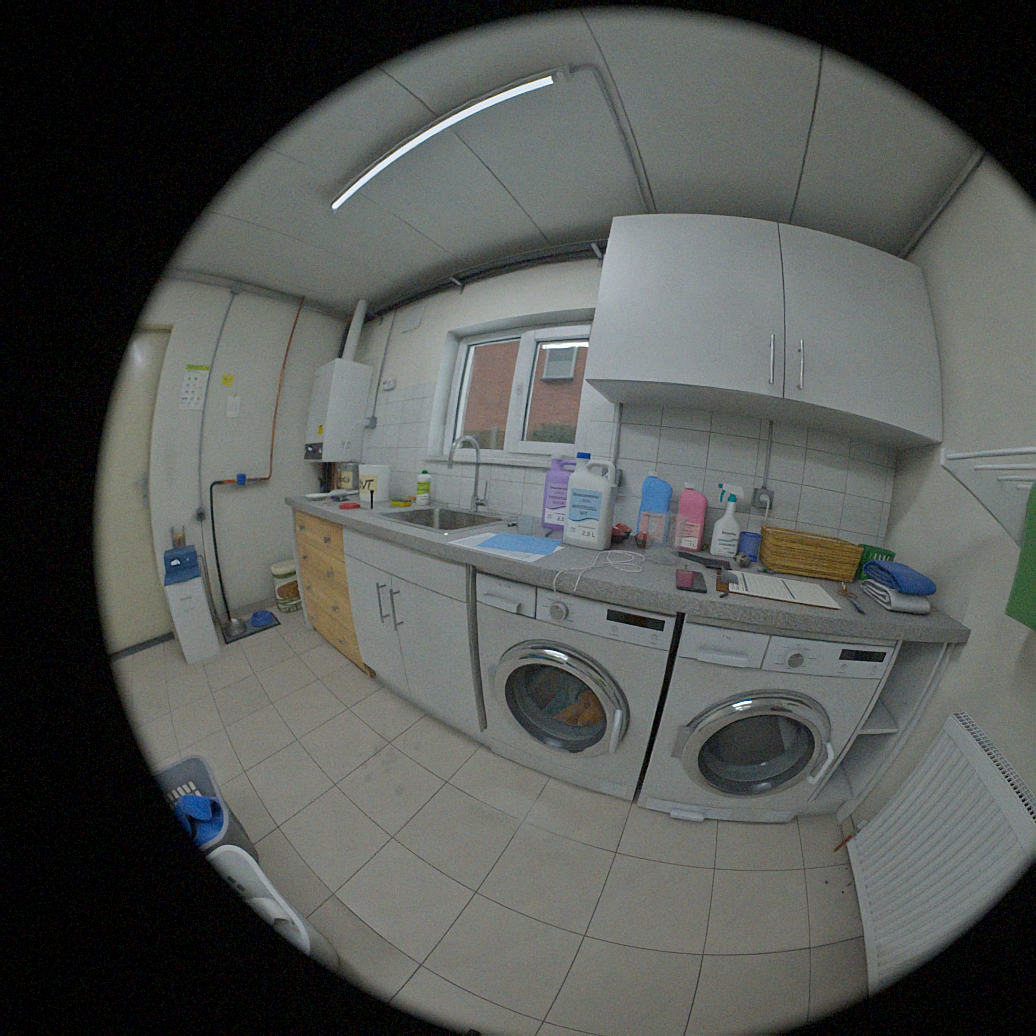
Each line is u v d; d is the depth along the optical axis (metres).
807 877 0.486
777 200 0.688
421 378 1.532
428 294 1.418
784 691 0.700
